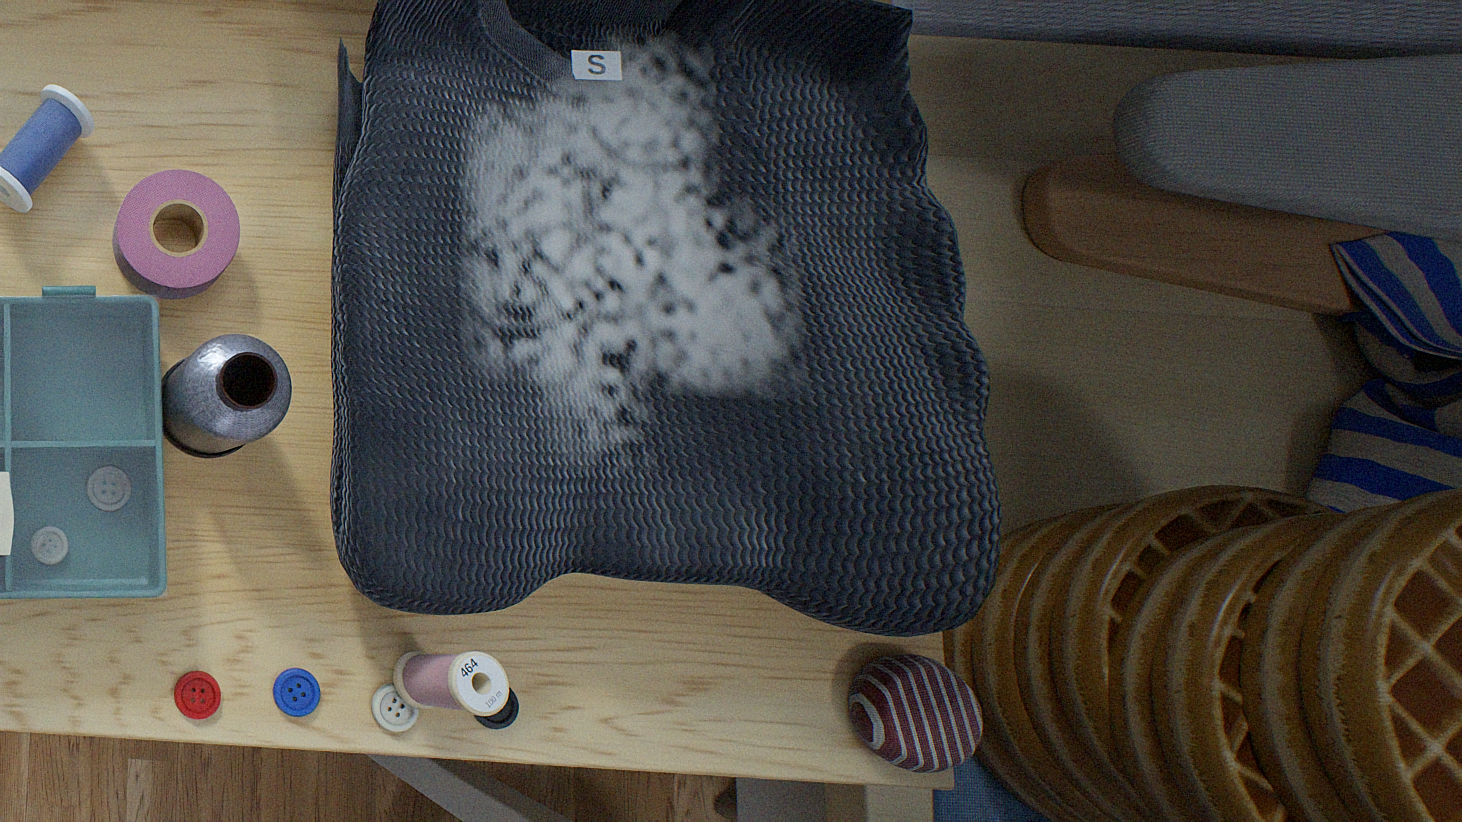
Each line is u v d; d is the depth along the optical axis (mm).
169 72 412
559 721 373
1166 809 366
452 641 377
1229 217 475
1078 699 389
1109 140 495
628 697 374
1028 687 411
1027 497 468
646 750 371
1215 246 472
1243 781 340
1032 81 500
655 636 378
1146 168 391
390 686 371
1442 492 330
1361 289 466
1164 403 475
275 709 373
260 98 411
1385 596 314
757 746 372
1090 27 510
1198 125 384
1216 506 393
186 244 401
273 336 395
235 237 380
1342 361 478
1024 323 481
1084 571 397
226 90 411
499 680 333
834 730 373
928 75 500
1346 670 316
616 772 1156
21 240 401
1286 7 482
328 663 376
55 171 406
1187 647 354
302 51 414
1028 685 411
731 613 379
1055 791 417
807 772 370
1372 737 309
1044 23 509
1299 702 329
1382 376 477
